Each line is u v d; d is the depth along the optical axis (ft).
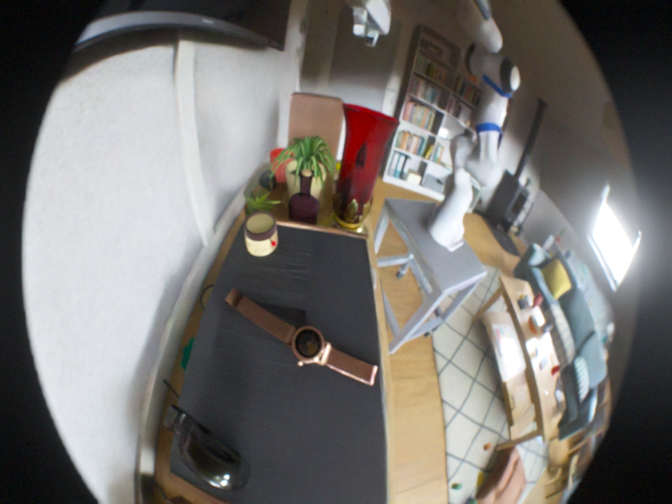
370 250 1.776
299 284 0.935
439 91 5.819
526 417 1.704
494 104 1.145
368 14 0.677
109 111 0.199
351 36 4.424
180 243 0.956
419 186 8.025
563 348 1.896
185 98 0.629
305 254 1.069
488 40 0.649
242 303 0.783
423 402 2.648
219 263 1.361
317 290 0.934
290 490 0.374
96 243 0.287
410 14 3.510
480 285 4.863
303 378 0.660
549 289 3.391
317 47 4.754
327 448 0.501
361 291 0.977
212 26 0.439
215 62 0.787
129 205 0.475
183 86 0.572
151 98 0.417
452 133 6.920
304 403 0.598
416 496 1.509
